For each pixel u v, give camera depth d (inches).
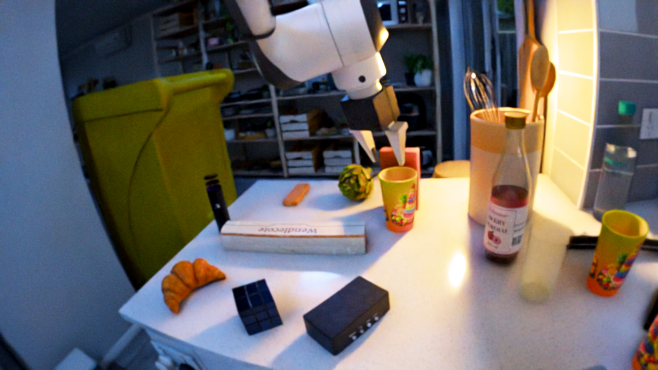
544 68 18.30
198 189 61.58
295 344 14.07
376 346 13.71
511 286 16.39
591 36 18.93
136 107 42.74
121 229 50.99
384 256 21.50
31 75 28.94
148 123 44.25
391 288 18.09
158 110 43.63
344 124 122.85
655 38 16.71
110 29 144.17
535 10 30.04
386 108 19.88
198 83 55.84
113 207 49.37
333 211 28.99
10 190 25.01
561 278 15.84
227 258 22.13
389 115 20.20
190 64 144.17
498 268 18.30
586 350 10.23
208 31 136.70
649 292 11.80
